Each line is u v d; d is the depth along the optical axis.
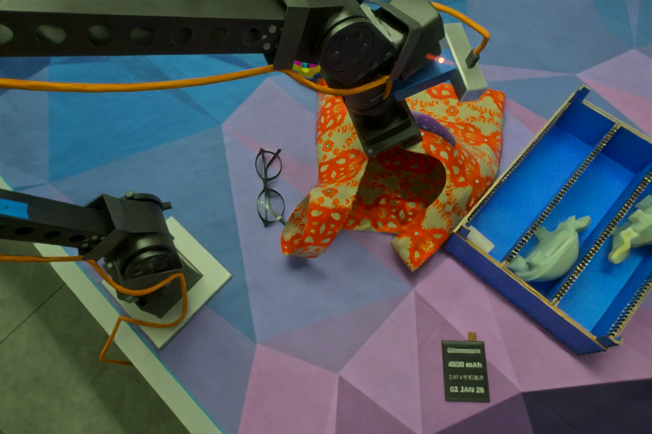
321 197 0.598
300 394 0.613
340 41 0.362
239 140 0.774
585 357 0.603
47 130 0.815
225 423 0.606
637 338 0.607
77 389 1.396
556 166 0.708
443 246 0.676
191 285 0.666
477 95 0.473
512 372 0.603
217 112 0.800
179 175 0.757
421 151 0.579
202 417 0.614
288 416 0.604
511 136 0.738
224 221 0.719
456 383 0.599
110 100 0.830
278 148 0.762
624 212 0.598
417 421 0.590
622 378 0.590
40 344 1.458
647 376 0.589
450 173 0.584
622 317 0.553
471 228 0.656
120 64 0.861
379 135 0.514
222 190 0.740
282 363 0.630
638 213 0.588
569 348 0.609
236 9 0.322
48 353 1.445
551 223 0.674
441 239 0.618
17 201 0.401
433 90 0.743
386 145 0.524
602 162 0.705
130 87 0.307
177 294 0.650
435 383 0.605
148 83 0.314
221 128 0.787
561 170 0.705
